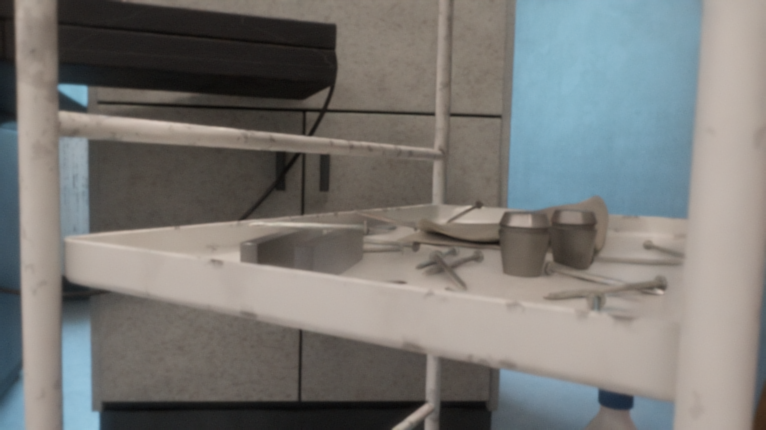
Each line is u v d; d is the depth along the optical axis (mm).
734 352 150
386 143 1015
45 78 306
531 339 195
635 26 1723
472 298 205
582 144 1951
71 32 670
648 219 631
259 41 739
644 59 1690
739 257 148
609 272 395
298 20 752
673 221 619
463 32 1009
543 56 2161
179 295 280
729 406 151
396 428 701
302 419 1065
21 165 307
